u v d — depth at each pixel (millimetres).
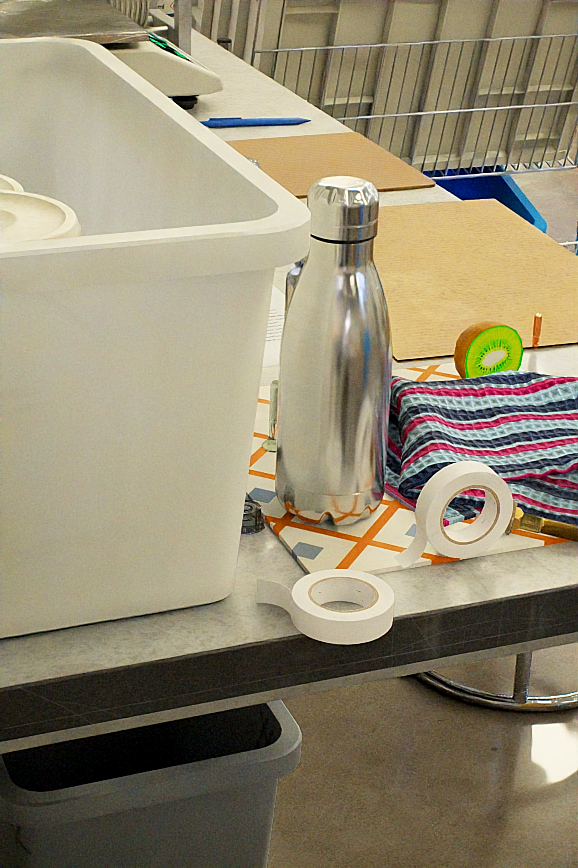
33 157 1320
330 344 1049
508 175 3122
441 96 2875
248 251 889
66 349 895
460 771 2192
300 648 998
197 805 1483
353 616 984
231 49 2708
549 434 1193
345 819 2094
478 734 2268
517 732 2275
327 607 1024
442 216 1738
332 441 1074
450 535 1074
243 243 886
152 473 954
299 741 1495
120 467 944
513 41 2821
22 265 846
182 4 2316
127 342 907
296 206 927
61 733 1000
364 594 1022
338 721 2286
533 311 1493
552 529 1099
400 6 2724
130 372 917
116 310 895
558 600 1057
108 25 2079
